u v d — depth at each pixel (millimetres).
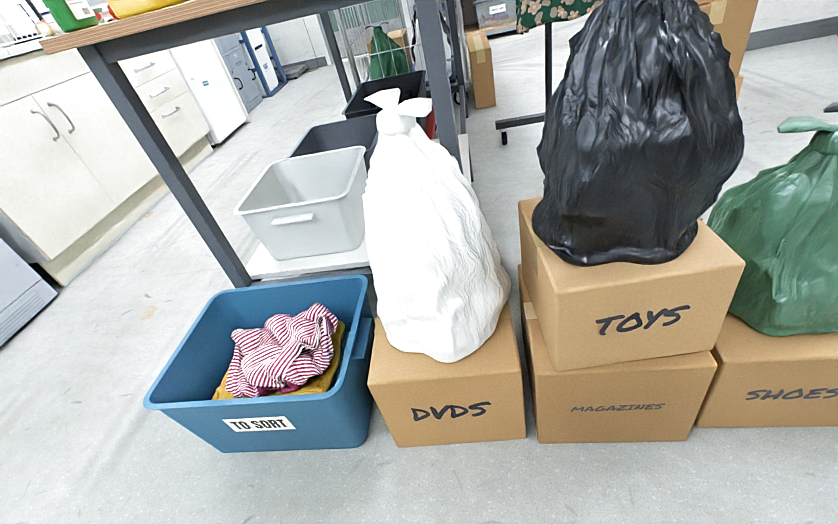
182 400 961
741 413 800
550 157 587
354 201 1189
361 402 953
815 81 1956
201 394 1019
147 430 1137
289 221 1119
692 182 501
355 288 1080
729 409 796
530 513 792
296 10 753
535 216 666
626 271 607
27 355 1523
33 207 1723
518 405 818
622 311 630
